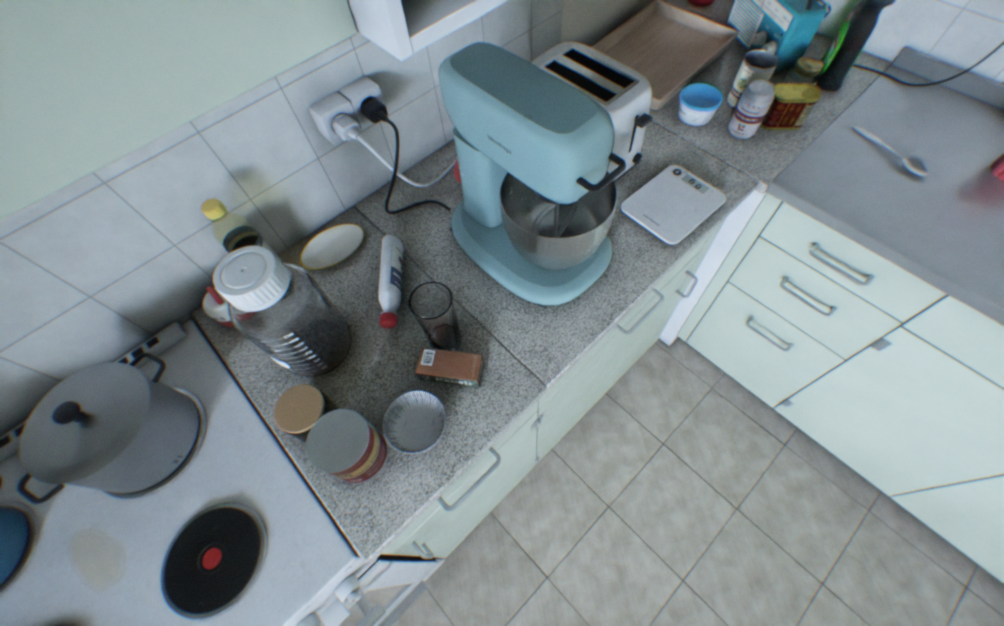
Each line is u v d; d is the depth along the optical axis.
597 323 0.855
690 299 1.513
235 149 0.769
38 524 0.733
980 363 0.939
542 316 0.868
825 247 1.030
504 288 0.902
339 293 0.915
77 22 0.322
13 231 0.628
